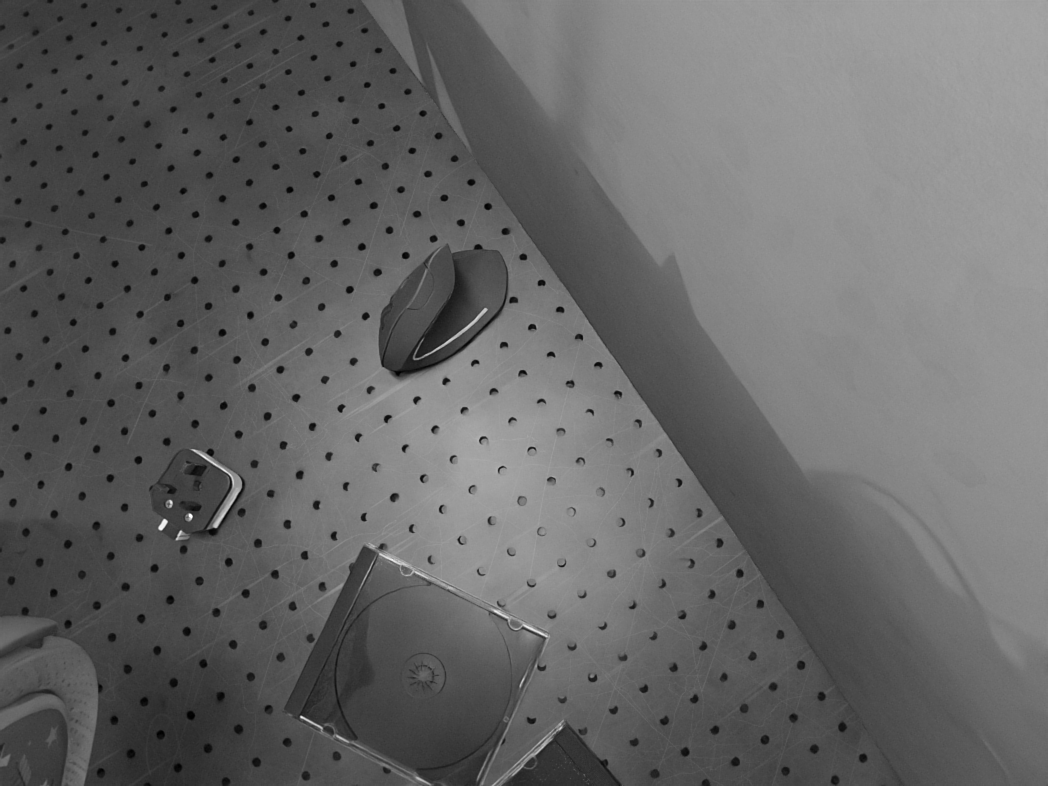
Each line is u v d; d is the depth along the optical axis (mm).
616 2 355
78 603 417
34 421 443
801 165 295
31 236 473
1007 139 195
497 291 455
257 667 410
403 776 389
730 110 320
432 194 482
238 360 462
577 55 437
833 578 550
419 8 719
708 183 381
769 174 321
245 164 487
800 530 561
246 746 400
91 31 513
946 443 309
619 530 431
